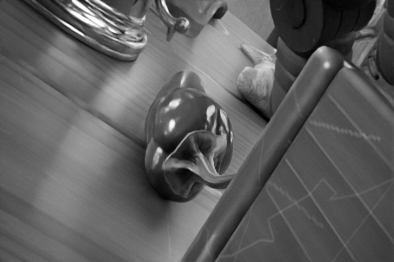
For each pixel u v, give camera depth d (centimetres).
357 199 11.6
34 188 18.6
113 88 29.5
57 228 17.9
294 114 13.2
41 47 27.4
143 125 28.5
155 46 40.7
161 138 23.2
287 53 16.9
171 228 22.6
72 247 17.7
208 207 26.4
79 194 20.1
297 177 12.7
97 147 23.6
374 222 11.2
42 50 27.2
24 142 20.3
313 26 16.0
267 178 13.4
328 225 11.9
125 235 20.1
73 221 18.7
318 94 13.1
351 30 16.6
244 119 41.9
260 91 45.1
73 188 20.1
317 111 12.8
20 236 16.5
